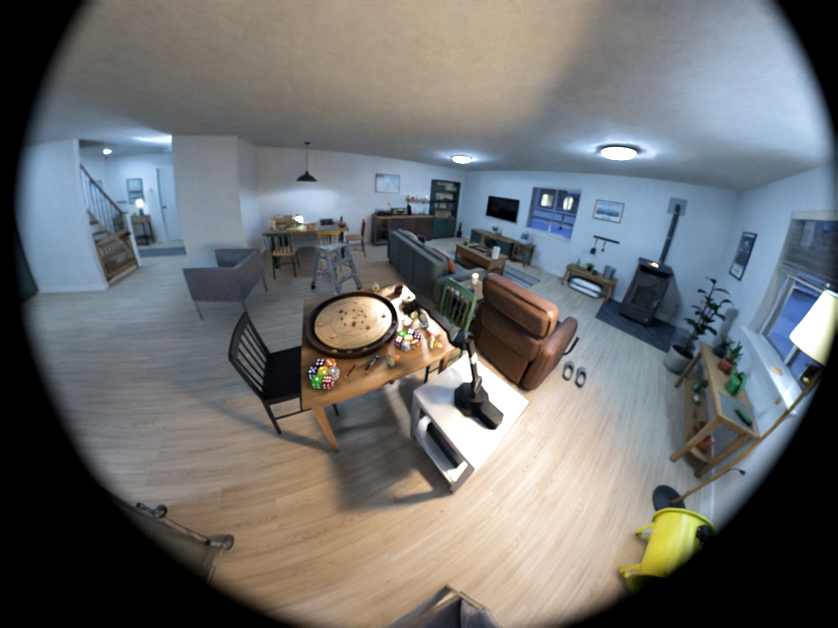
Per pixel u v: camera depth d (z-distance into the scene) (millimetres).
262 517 371
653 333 1902
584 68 664
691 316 1768
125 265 1622
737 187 1130
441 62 853
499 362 1583
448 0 468
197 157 2017
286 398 840
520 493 651
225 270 1568
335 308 1289
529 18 485
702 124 624
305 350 913
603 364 1570
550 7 414
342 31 622
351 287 2868
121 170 2081
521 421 1123
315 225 3612
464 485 727
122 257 1639
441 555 374
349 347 973
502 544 403
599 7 345
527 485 689
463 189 6650
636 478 524
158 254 2492
